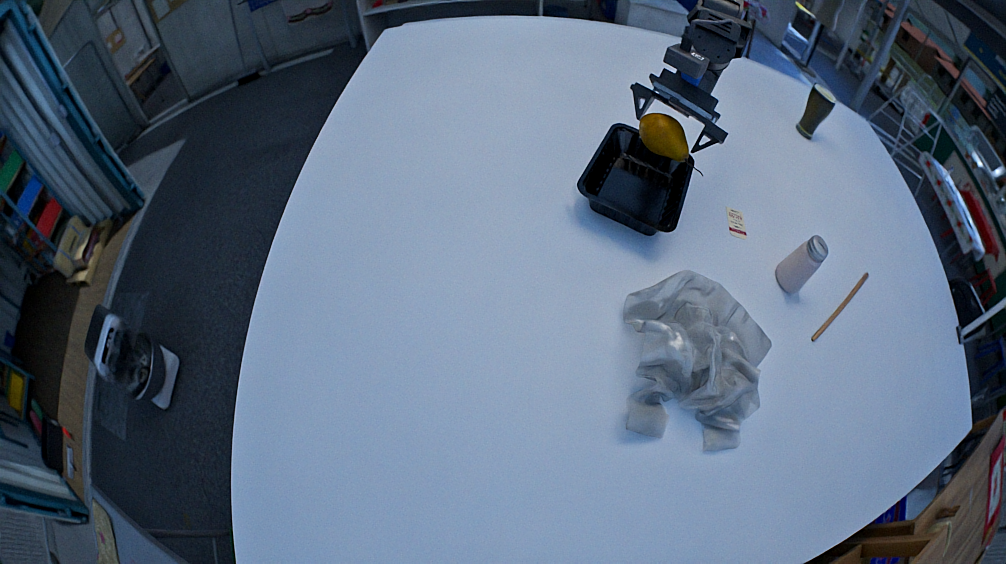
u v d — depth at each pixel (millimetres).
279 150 1745
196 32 1628
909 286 504
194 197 1654
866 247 542
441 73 709
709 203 559
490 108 646
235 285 1387
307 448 403
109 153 1140
